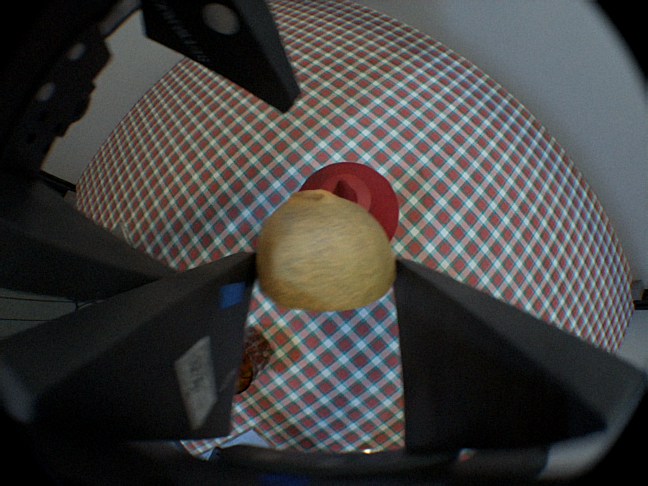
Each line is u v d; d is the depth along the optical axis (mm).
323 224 78
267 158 409
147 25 52
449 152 365
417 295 73
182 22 50
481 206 342
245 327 87
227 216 400
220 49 61
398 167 373
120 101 477
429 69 402
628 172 175
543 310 290
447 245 341
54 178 421
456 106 379
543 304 292
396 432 295
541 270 304
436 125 377
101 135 499
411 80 402
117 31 308
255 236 386
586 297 270
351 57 432
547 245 309
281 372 341
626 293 232
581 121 240
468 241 336
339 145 394
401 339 83
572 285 283
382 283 80
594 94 173
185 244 404
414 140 378
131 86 471
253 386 342
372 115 397
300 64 445
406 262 92
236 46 58
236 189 407
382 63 419
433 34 407
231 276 73
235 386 72
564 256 297
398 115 391
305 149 402
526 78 300
